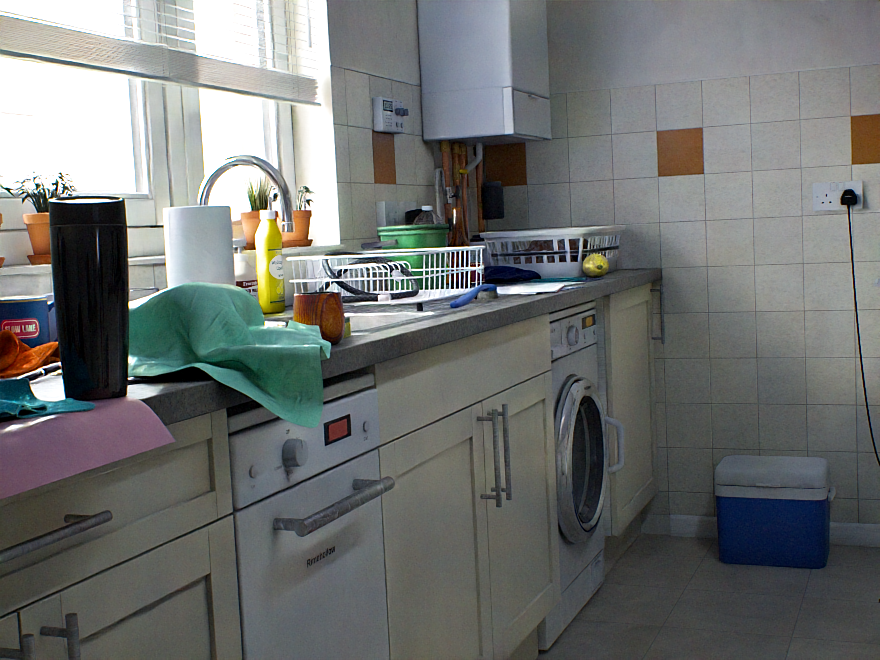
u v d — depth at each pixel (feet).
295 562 5.519
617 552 12.265
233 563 5.034
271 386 4.897
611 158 13.052
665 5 12.673
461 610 7.584
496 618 8.125
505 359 8.377
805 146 12.272
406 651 6.769
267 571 5.282
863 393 12.290
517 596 8.635
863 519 12.411
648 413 12.878
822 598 10.795
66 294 4.210
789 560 11.764
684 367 12.969
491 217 12.834
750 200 12.534
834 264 12.276
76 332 4.213
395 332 6.504
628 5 12.821
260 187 9.165
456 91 11.757
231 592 5.017
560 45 13.146
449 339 7.072
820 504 11.609
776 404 12.638
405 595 6.767
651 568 11.976
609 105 13.004
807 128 12.248
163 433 4.164
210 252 6.345
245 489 5.095
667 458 13.142
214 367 4.809
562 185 13.291
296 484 5.563
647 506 13.277
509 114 11.571
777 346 12.573
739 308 12.685
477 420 7.817
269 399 4.802
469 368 7.705
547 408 9.304
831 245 12.269
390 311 8.393
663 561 12.198
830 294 12.320
